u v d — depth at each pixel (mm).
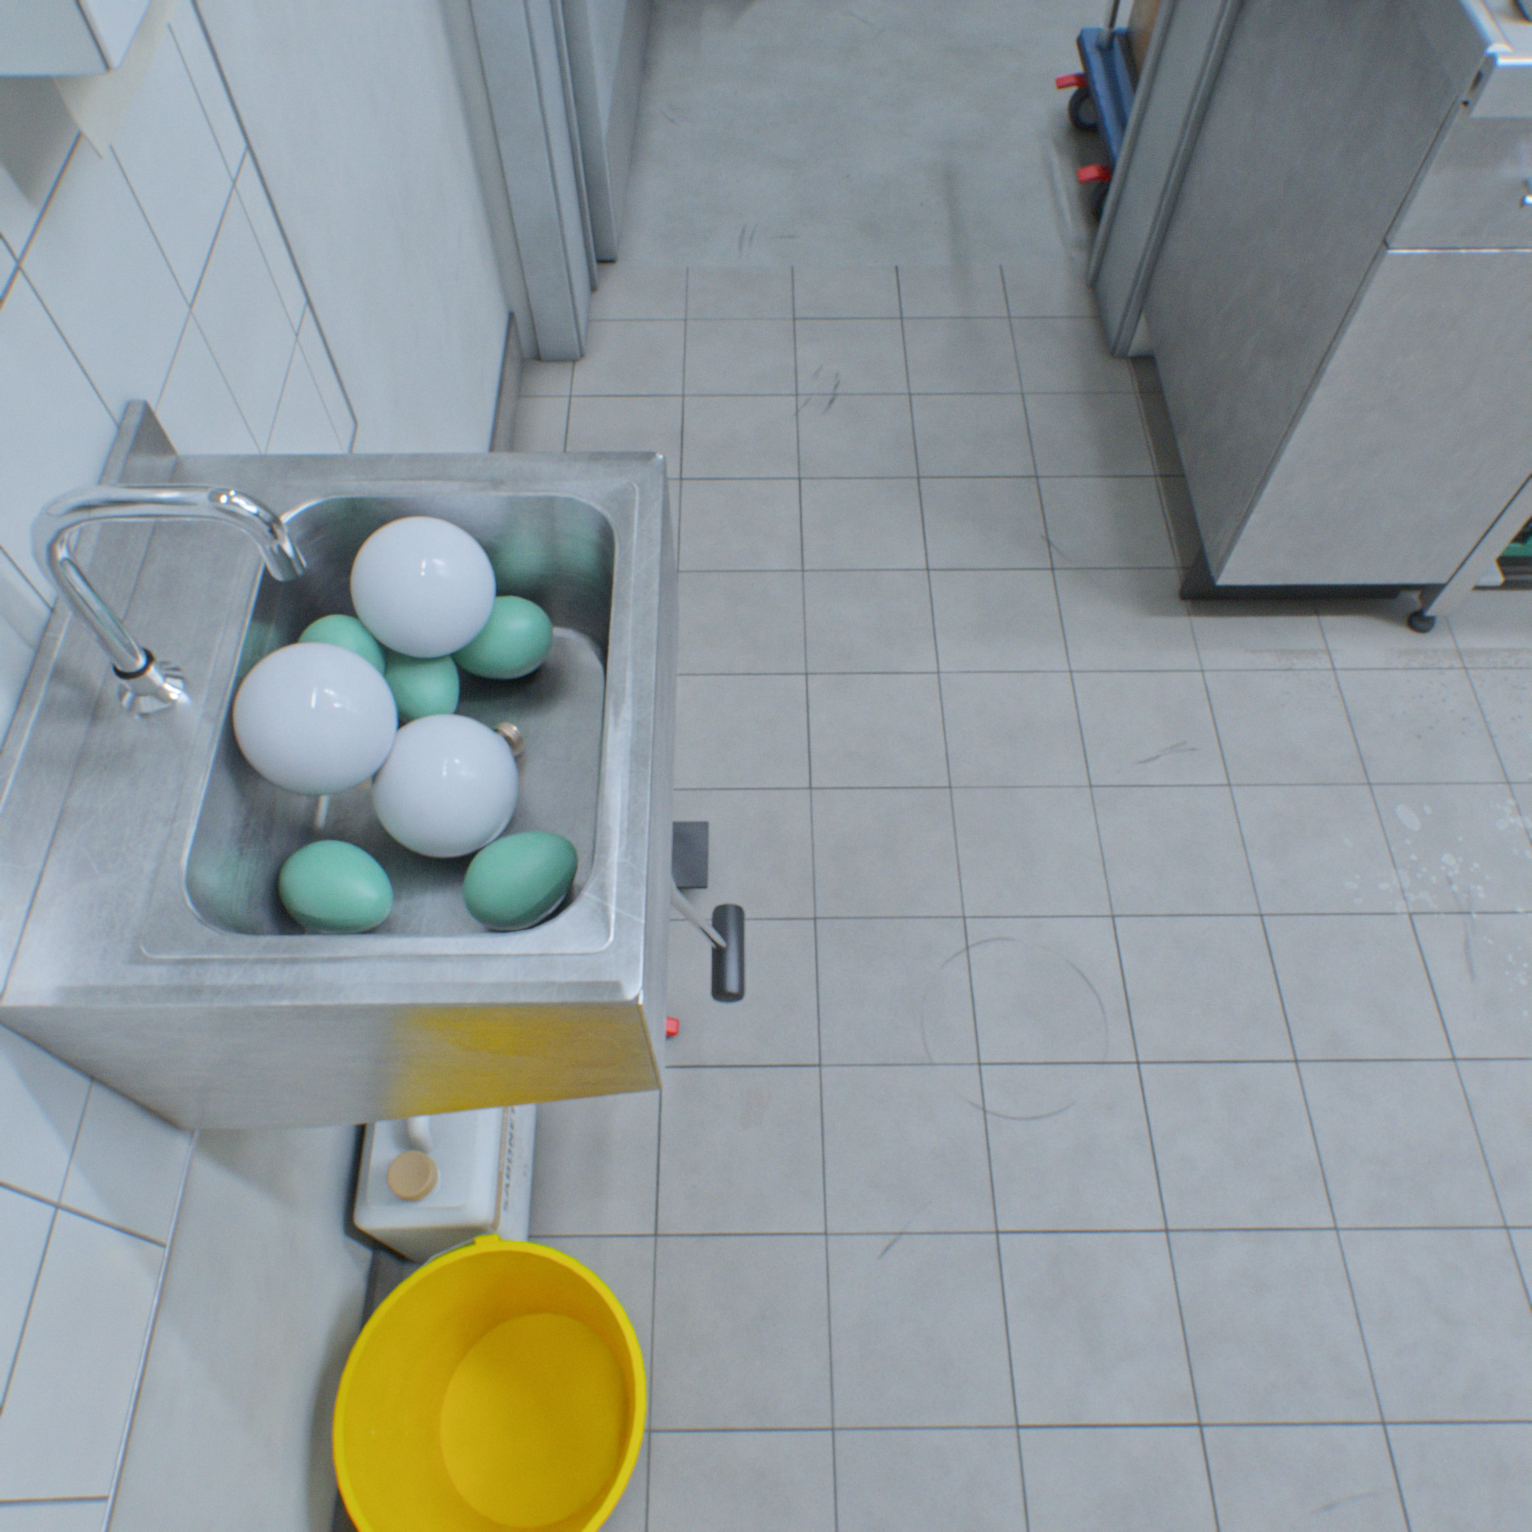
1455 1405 1310
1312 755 1733
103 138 655
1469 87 1112
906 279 2270
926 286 2259
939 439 2056
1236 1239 1397
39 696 668
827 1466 1281
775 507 1977
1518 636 1842
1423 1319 1354
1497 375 1407
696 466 2024
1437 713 1770
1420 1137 1457
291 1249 1073
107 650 678
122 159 783
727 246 2319
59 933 649
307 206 1132
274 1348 1034
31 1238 676
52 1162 696
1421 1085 1489
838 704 1778
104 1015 639
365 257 1302
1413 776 1715
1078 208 2380
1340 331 1364
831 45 2677
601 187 2154
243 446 966
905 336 2189
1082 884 1629
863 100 2569
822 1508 1262
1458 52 1127
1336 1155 1446
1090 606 1872
